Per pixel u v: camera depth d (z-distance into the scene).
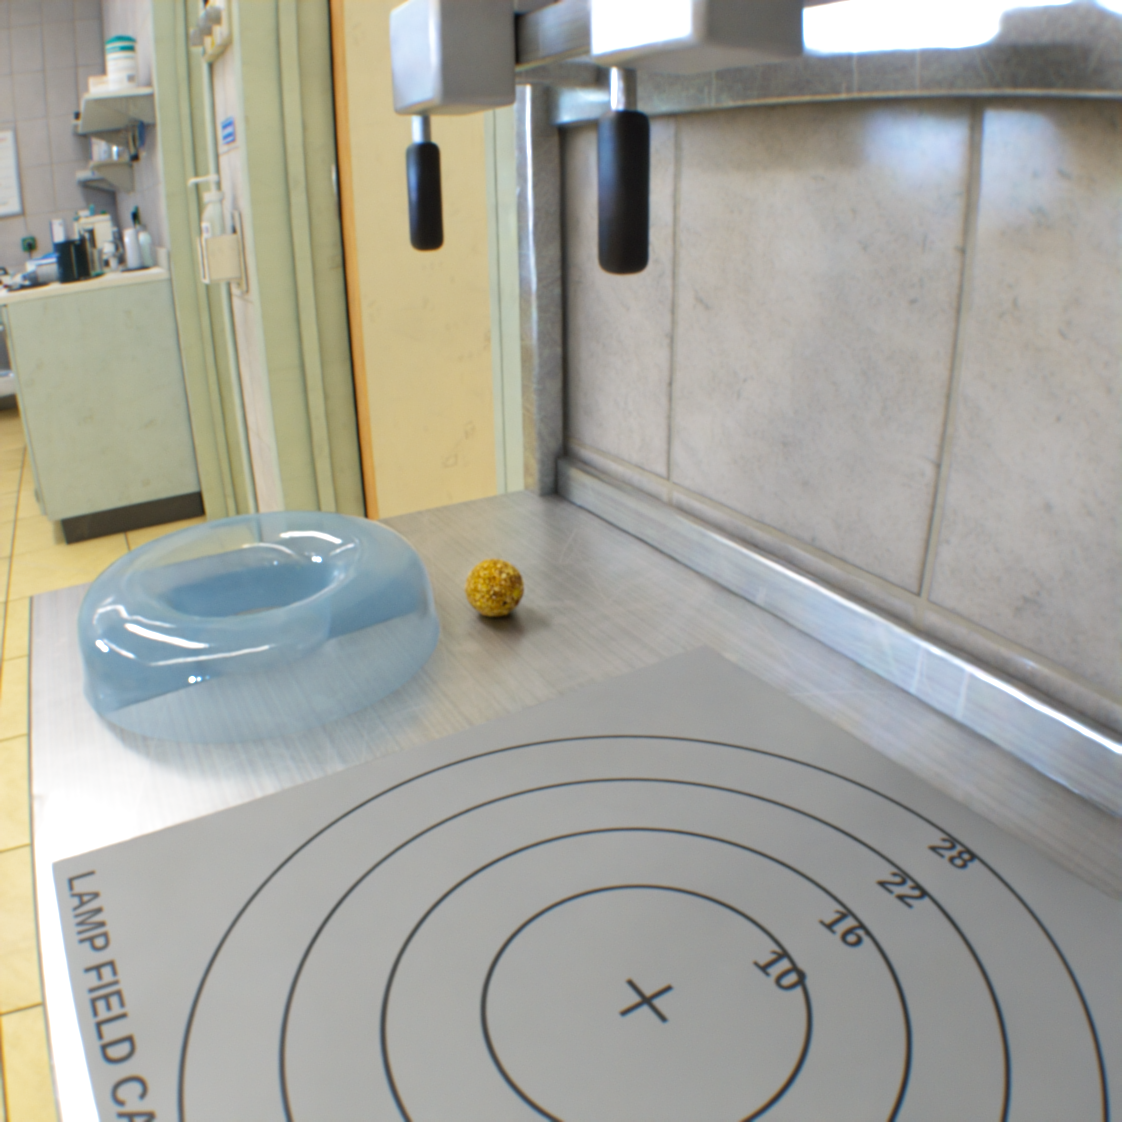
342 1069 0.224
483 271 1.643
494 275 0.689
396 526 0.617
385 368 1.616
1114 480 0.300
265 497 1.899
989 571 0.362
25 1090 1.008
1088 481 0.310
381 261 1.538
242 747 0.375
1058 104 0.279
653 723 0.381
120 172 3.538
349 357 1.626
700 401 0.517
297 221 1.475
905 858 0.295
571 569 0.543
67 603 0.512
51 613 0.499
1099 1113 0.190
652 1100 0.214
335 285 1.563
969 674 0.366
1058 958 0.244
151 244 2.948
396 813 0.329
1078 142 0.277
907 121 0.342
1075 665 0.331
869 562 0.426
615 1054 0.228
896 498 0.402
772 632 0.462
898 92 0.325
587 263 0.590
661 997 0.247
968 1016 0.229
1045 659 0.346
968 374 0.350
